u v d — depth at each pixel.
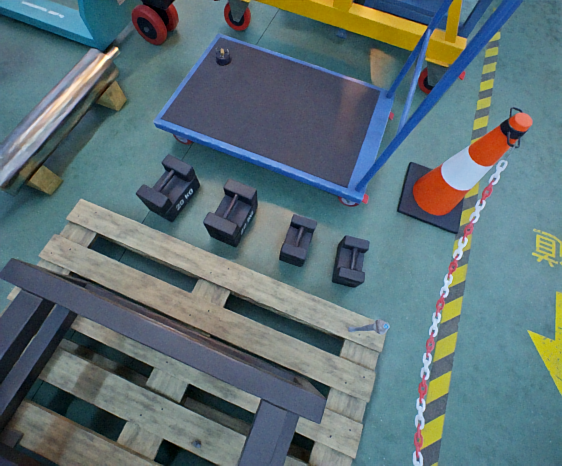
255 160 1.115
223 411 0.943
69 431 0.789
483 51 1.669
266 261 1.139
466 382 1.017
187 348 0.610
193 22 1.621
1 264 1.078
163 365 0.861
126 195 1.209
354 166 1.121
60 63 1.456
